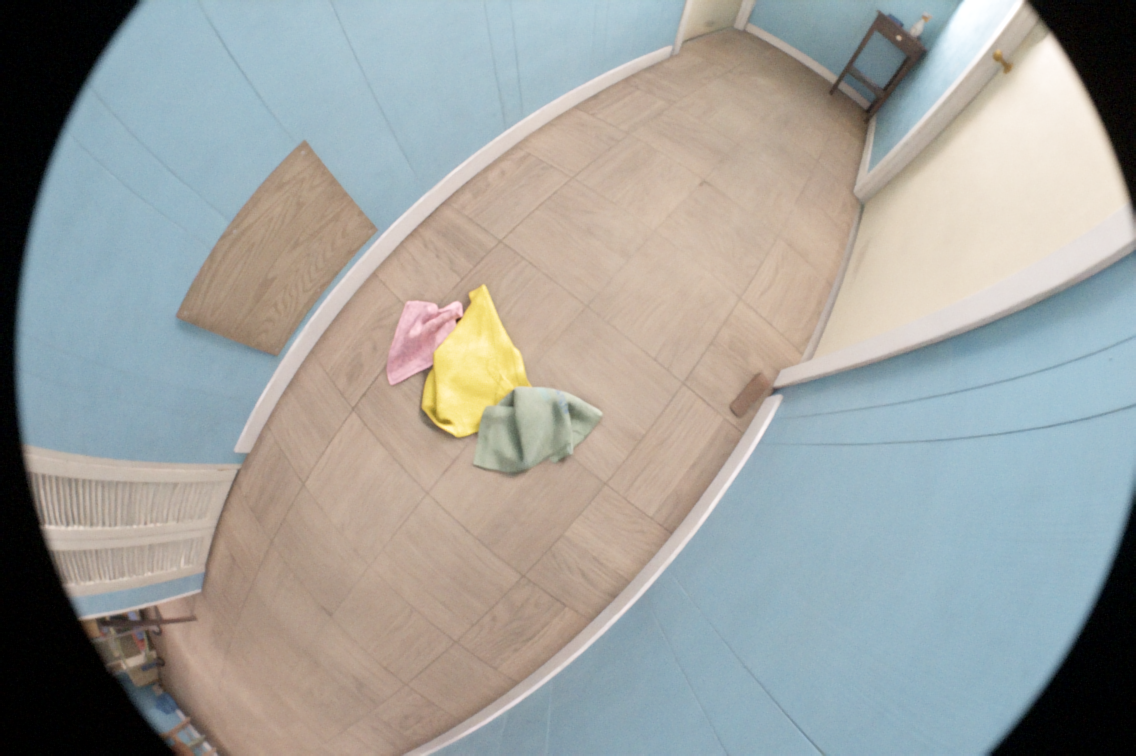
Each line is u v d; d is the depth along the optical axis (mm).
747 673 236
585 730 307
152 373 270
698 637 360
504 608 638
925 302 416
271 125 306
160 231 198
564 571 669
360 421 724
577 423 744
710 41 1240
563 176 909
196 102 135
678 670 325
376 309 793
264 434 690
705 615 393
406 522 675
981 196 276
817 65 1250
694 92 1065
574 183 904
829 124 1118
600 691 390
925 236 481
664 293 832
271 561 594
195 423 433
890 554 202
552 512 702
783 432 609
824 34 1012
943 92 382
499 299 811
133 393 219
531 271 831
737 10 1198
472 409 742
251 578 560
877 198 865
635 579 659
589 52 816
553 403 739
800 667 188
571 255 846
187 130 152
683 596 482
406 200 760
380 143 560
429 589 636
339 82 362
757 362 801
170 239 228
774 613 288
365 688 514
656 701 291
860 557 239
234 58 144
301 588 587
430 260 830
